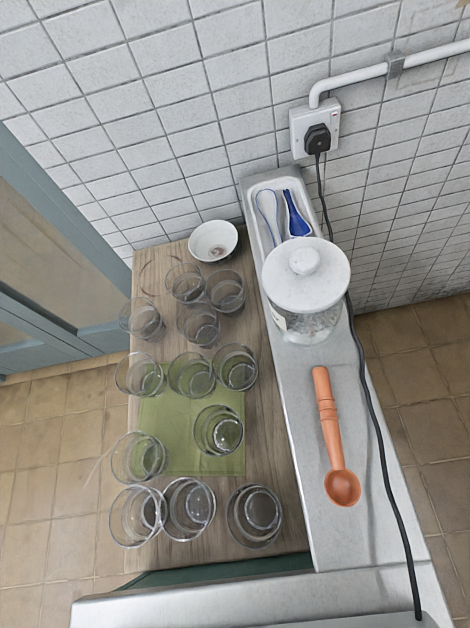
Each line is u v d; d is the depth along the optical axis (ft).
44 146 1.942
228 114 1.919
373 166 2.392
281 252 1.326
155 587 1.354
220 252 2.540
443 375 4.086
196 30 1.549
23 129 1.841
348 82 1.772
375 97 1.945
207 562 1.682
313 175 2.392
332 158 2.284
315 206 2.672
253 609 1.207
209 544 1.714
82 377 5.082
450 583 3.225
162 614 1.253
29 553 4.096
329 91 1.879
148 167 2.156
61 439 4.692
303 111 1.891
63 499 4.311
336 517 1.284
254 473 1.823
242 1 1.478
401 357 4.283
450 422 3.843
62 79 1.653
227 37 1.589
